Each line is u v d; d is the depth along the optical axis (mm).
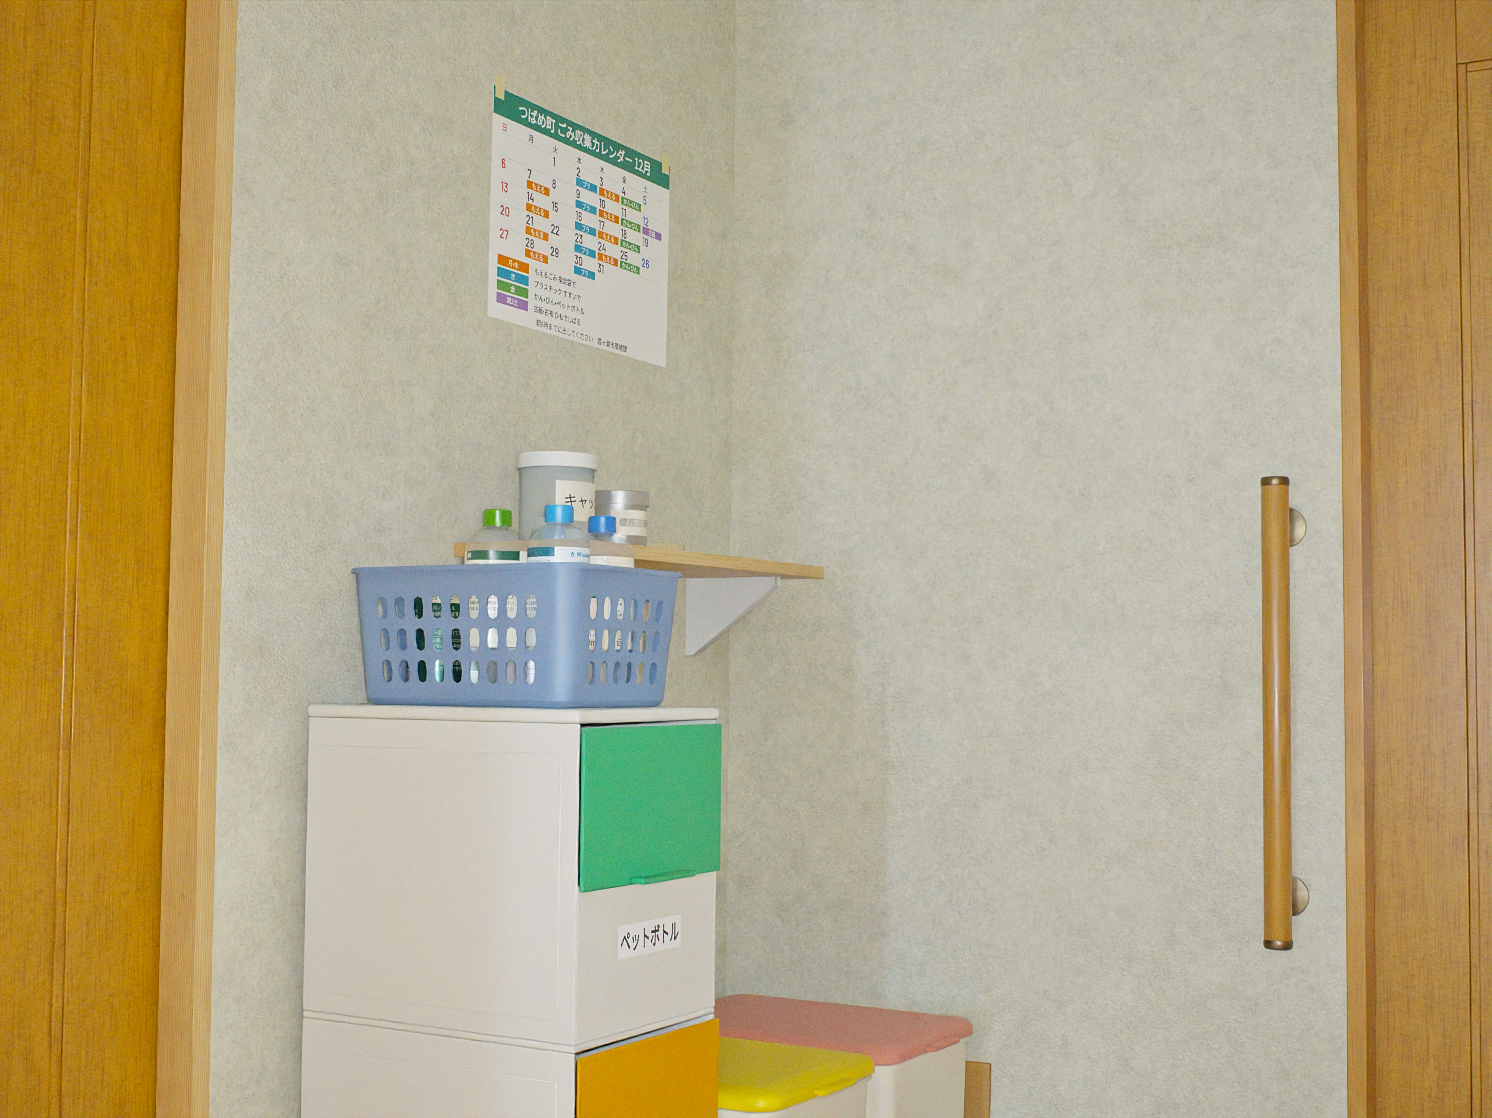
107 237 1936
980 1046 2657
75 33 1913
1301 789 2452
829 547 2825
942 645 2722
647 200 2729
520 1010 1896
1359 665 2412
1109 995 2566
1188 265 2570
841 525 2816
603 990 1909
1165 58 2603
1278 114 2518
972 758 2688
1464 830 2392
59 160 1893
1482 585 2404
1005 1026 2639
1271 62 2527
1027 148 2700
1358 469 2427
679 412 2794
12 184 1843
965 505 2716
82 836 1891
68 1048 1869
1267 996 2459
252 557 2038
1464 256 2434
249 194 2046
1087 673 2609
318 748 2055
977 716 2688
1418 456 2447
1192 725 2530
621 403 2662
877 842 2756
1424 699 2426
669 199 2783
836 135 2859
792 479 2863
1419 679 2430
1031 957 2626
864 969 2755
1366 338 2471
